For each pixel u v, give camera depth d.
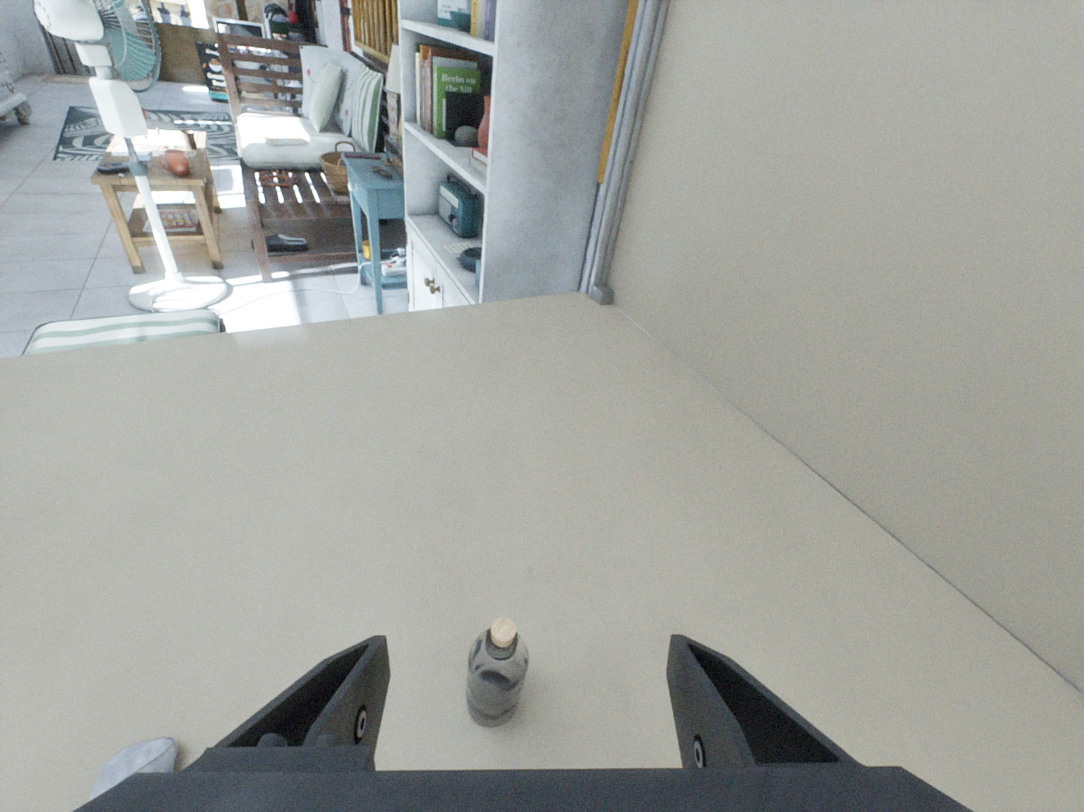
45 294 2.045
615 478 0.555
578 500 0.521
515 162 1.164
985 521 0.463
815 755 0.101
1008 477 0.442
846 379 0.554
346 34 4.564
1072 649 0.425
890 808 0.059
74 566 0.395
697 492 0.554
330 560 0.429
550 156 1.195
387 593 0.412
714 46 0.622
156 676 0.342
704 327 0.725
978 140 0.416
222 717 0.328
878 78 0.472
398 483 0.507
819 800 0.060
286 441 0.533
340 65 3.037
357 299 2.360
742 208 0.631
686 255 0.730
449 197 1.788
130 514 0.438
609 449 0.592
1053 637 0.435
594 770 0.063
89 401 0.541
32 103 4.370
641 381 0.719
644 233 0.800
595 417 0.638
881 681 0.409
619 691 0.375
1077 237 0.377
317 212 2.291
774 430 0.651
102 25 1.602
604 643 0.403
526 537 0.475
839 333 0.551
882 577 0.494
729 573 0.474
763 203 0.603
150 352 0.622
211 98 5.400
